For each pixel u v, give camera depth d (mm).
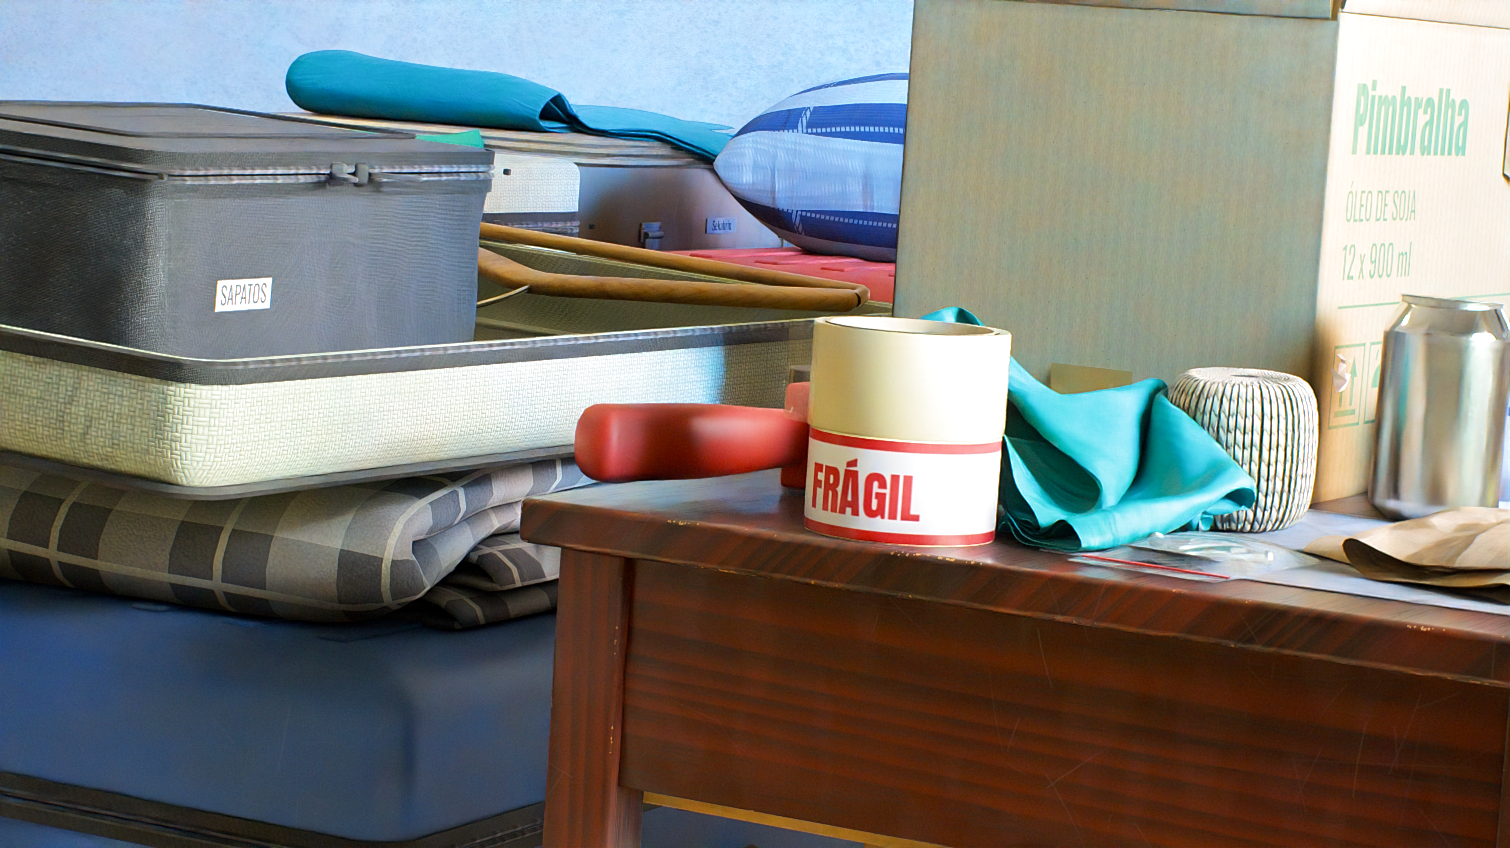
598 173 2968
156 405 1758
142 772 1974
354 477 1865
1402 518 1897
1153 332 1987
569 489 2172
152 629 1990
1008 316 2030
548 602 2112
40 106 2133
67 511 2057
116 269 1901
